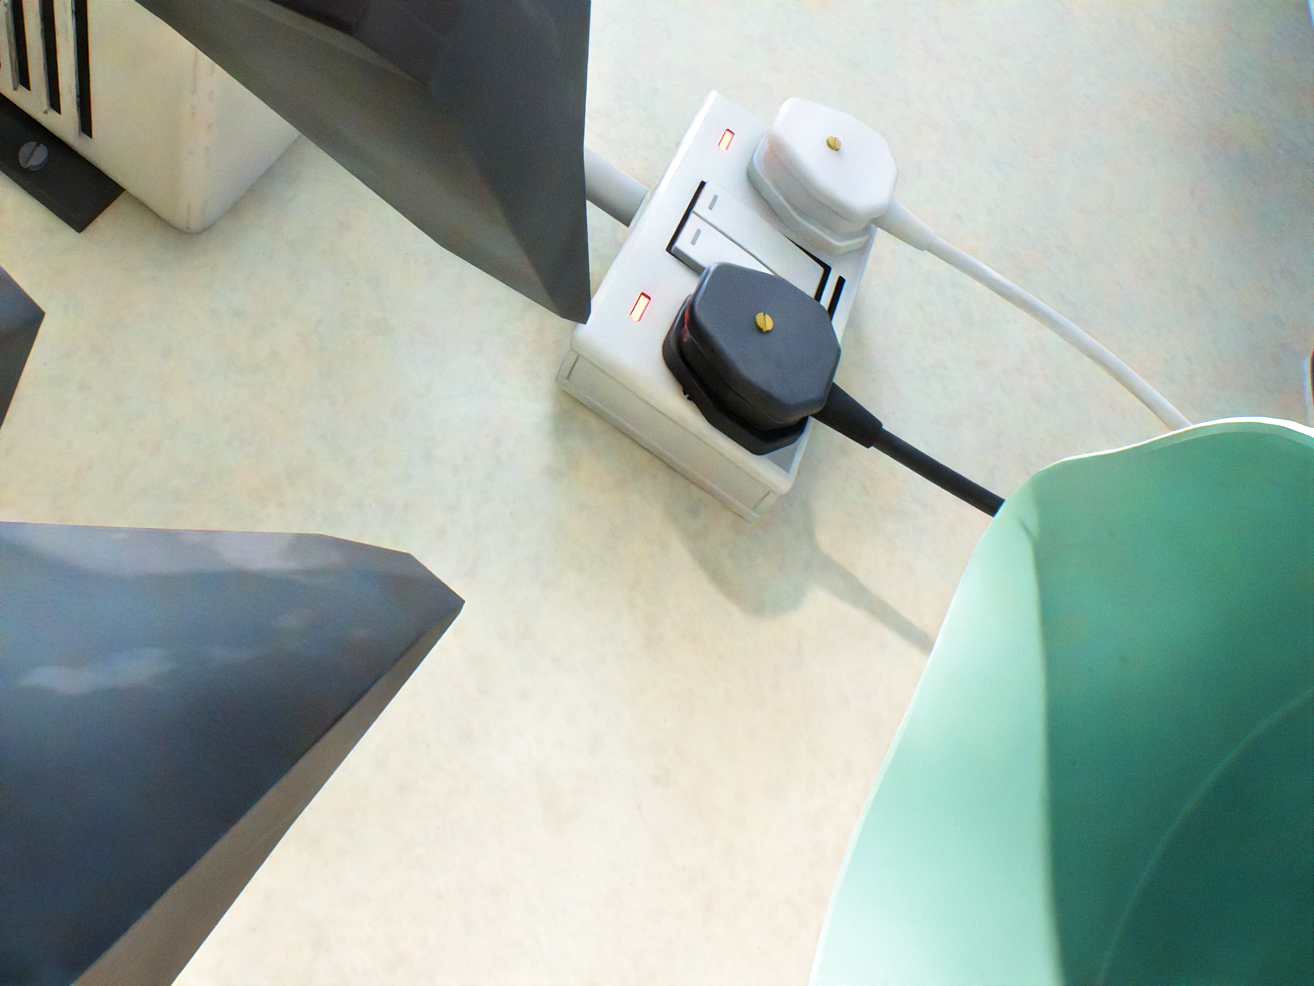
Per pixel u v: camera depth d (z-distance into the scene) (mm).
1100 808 183
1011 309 443
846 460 375
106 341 336
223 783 75
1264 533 153
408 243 388
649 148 448
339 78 64
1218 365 455
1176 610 173
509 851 273
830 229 387
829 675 323
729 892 278
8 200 358
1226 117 589
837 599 340
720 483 346
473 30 54
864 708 319
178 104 309
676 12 510
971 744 190
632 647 315
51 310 337
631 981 259
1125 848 181
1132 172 528
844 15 545
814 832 293
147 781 72
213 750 78
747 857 285
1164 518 167
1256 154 573
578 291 109
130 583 94
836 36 532
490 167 66
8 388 58
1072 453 402
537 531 331
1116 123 552
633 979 260
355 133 81
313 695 90
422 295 376
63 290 343
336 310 363
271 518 314
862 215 376
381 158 84
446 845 270
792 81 500
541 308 384
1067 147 526
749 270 343
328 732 86
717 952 268
